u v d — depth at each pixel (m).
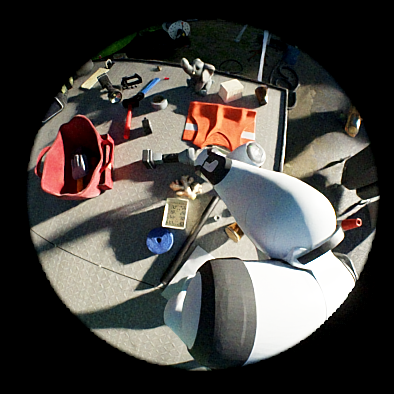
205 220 0.750
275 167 0.877
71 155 0.783
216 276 0.119
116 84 1.021
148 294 0.680
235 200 0.229
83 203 0.782
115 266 0.707
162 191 0.816
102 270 0.698
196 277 0.139
